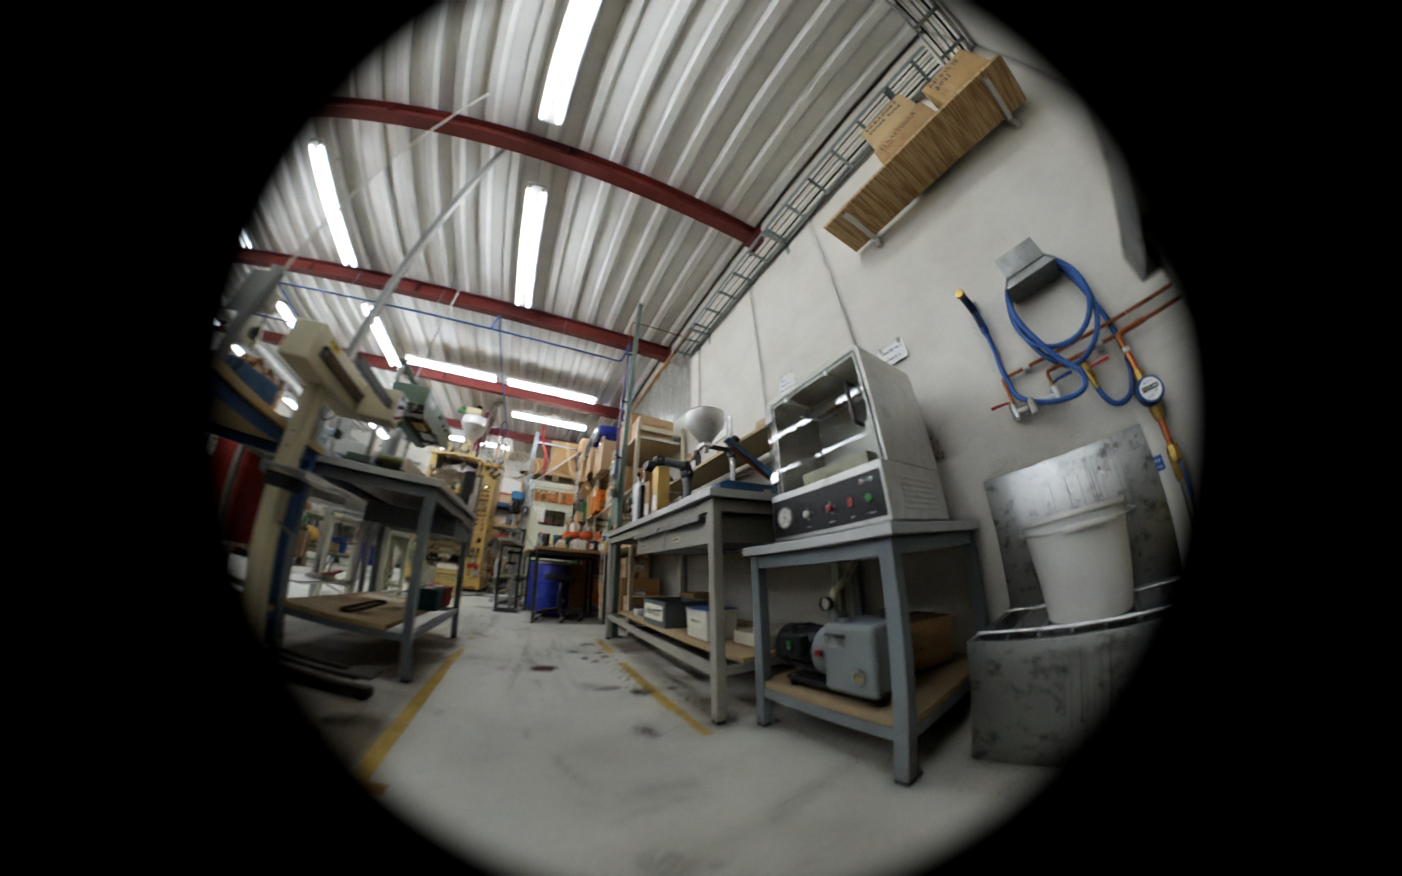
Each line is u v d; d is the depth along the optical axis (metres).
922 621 0.841
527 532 5.662
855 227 1.547
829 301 1.892
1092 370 0.653
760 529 1.312
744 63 1.619
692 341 3.538
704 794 0.506
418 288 3.105
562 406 5.708
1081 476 0.677
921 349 1.297
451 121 1.672
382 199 2.108
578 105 1.852
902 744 0.480
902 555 1.196
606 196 2.563
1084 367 0.676
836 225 1.547
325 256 2.423
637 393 5.835
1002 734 0.419
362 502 1.500
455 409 6.147
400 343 4.105
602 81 1.688
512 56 1.423
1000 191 0.966
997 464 0.938
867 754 0.594
